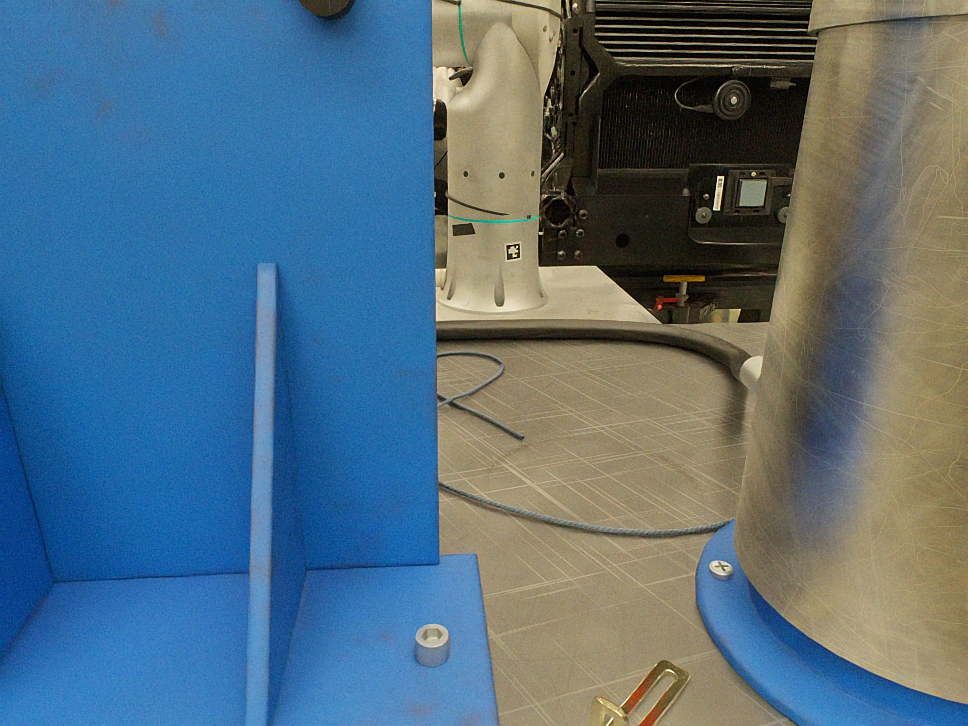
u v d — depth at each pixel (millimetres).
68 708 273
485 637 311
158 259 288
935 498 239
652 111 1874
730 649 313
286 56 265
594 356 672
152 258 288
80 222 280
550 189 1837
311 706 275
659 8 1692
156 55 261
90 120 267
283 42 263
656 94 1858
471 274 932
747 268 2593
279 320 295
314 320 304
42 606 326
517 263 930
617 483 456
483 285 930
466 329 701
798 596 289
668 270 2563
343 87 271
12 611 304
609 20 1724
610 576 369
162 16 257
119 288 291
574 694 297
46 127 267
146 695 279
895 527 250
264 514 271
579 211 1796
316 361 311
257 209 285
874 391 245
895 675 266
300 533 333
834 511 267
